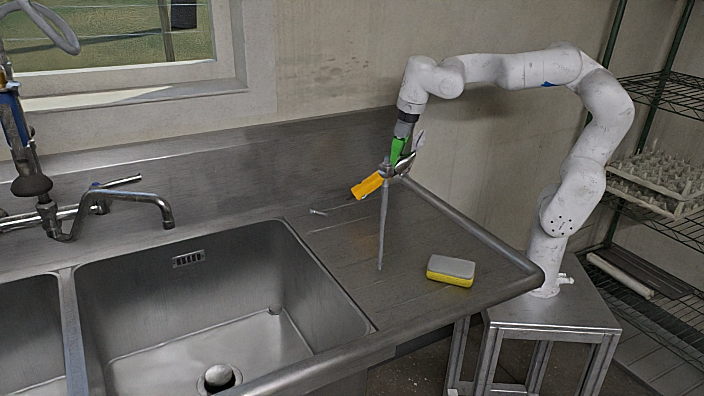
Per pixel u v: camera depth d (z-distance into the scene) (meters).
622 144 2.320
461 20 1.561
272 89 1.343
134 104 1.189
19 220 1.091
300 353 1.402
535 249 1.370
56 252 1.206
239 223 1.390
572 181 1.181
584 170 1.171
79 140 1.170
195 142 1.273
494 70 1.238
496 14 1.620
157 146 1.234
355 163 1.535
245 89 1.290
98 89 1.227
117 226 1.251
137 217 1.266
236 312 1.501
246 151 1.335
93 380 1.018
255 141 1.338
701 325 2.239
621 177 2.117
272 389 0.890
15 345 1.213
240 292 1.477
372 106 1.535
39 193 0.920
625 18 1.943
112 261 1.242
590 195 1.179
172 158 1.244
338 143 1.471
